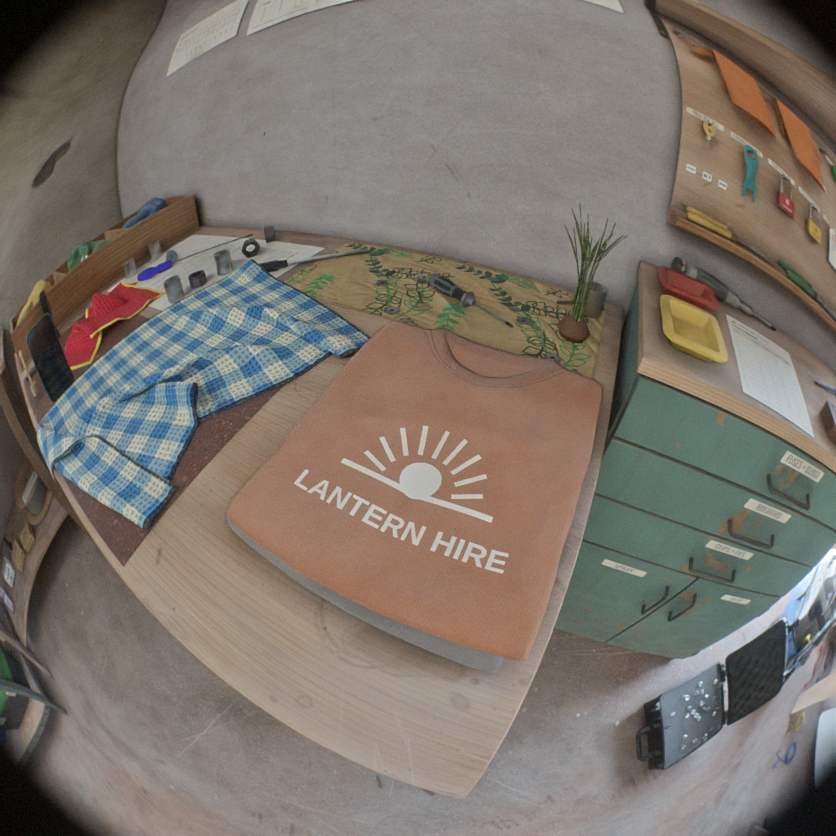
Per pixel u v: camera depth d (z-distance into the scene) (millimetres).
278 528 301
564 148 514
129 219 816
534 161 554
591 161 508
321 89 583
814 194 218
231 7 315
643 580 621
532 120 502
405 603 267
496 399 413
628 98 391
